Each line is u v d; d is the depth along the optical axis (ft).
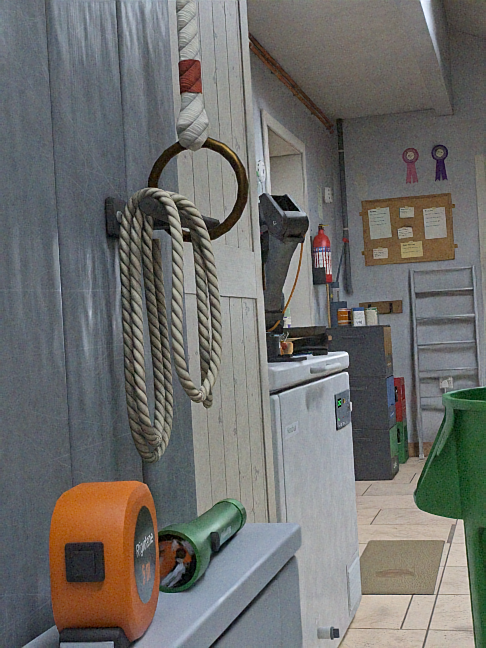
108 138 1.903
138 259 1.804
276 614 1.975
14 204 1.518
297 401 8.135
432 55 17.431
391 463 19.616
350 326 20.566
